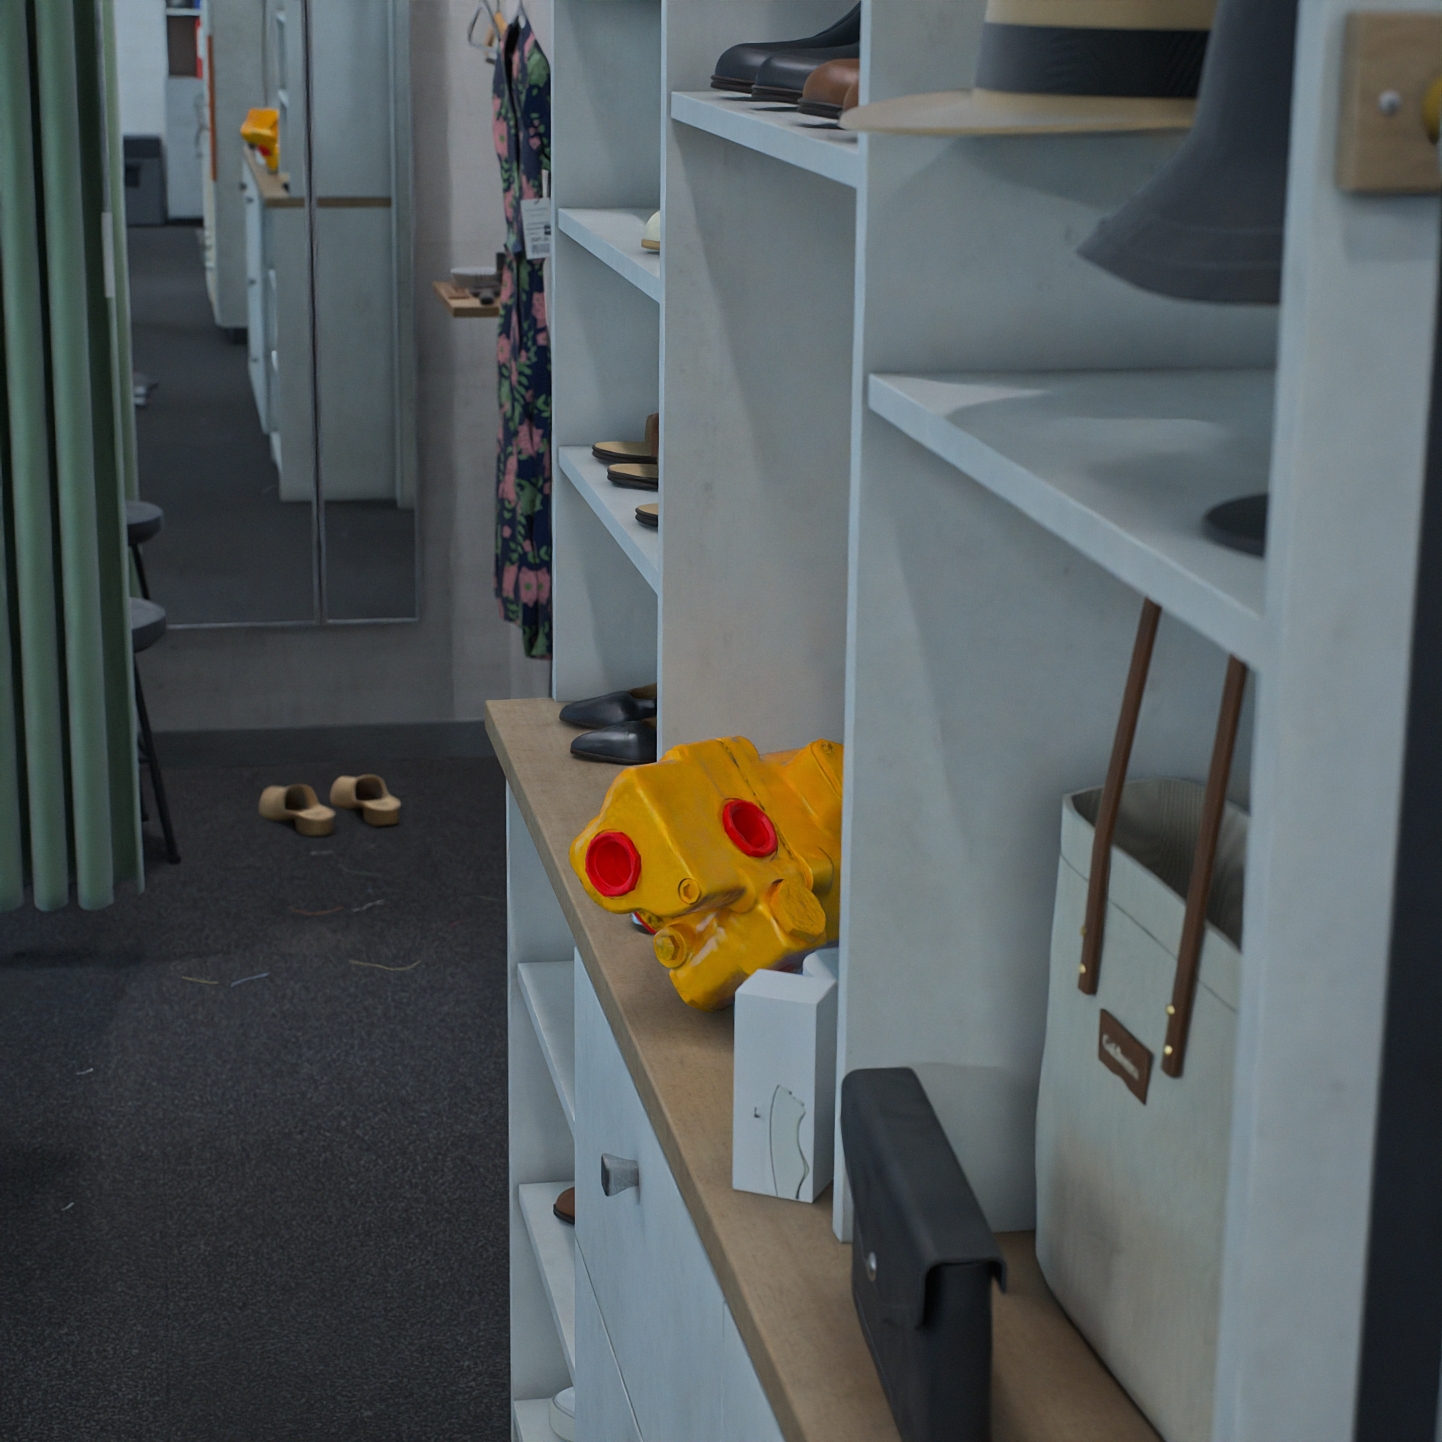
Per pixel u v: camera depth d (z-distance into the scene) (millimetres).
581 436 3005
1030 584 1731
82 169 4673
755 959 2138
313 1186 4061
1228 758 1492
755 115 2006
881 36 1631
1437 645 1018
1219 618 1133
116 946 4997
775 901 2127
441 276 5894
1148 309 1700
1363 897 1090
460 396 5964
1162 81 1407
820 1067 1863
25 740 4914
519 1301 3243
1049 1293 1757
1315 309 1027
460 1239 3903
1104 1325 1651
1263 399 1600
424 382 5943
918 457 1698
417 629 6073
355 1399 3478
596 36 2904
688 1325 1960
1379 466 1047
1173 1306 1550
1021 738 1755
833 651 2424
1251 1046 1105
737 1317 1776
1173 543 1222
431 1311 3700
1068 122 1409
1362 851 1085
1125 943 1613
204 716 6036
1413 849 1037
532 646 5080
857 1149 1670
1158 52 1405
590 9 2896
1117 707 1761
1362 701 1070
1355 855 1085
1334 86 1008
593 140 2930
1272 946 1089
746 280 2330
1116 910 1625
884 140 1646
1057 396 1602
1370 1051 1108
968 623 1730
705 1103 2034
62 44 4492
